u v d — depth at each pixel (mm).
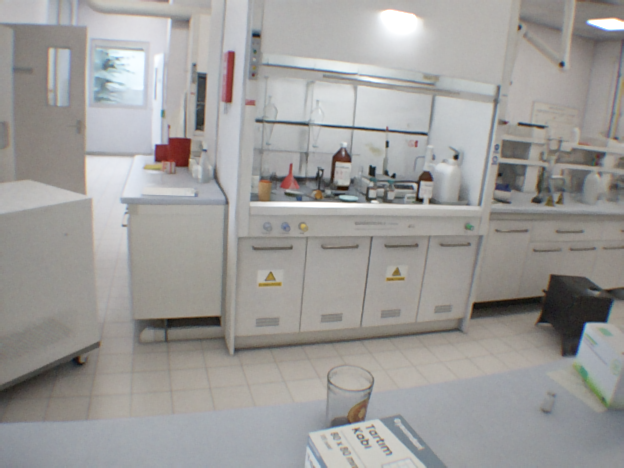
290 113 3211
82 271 2283
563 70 4041
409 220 2859
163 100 8331
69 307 2247
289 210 2583
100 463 710
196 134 5769
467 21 2620
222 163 2982
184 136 5956
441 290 3137
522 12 7220
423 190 3090
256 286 2687
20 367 2036
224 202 2685
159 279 2681
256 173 3249
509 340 3226
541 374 1117
